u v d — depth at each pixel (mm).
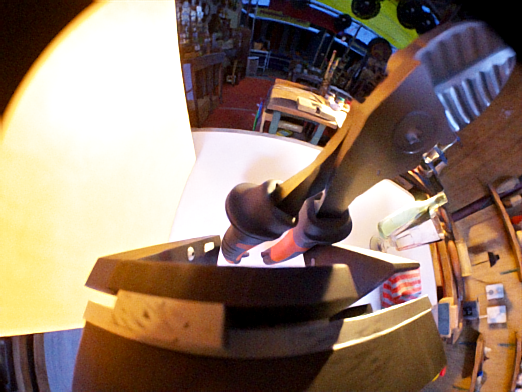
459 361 452
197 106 1056
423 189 746
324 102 663
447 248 604
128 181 98
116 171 77
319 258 94
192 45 404
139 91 57
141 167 114
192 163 270
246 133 361
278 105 475
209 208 265
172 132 152
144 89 61
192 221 250
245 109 1696
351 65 3707
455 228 753
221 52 793
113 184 78
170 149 165
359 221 354
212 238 97
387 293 294
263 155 342
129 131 73
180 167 218
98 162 53
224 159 310
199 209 260
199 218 255
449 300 466
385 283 305
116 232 94
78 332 102
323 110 511
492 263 322
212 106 1478
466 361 390
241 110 1666
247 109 1707
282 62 3313
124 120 60
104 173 63
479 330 386
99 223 69
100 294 70
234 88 2000
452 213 805
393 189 484
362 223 355
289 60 3204
